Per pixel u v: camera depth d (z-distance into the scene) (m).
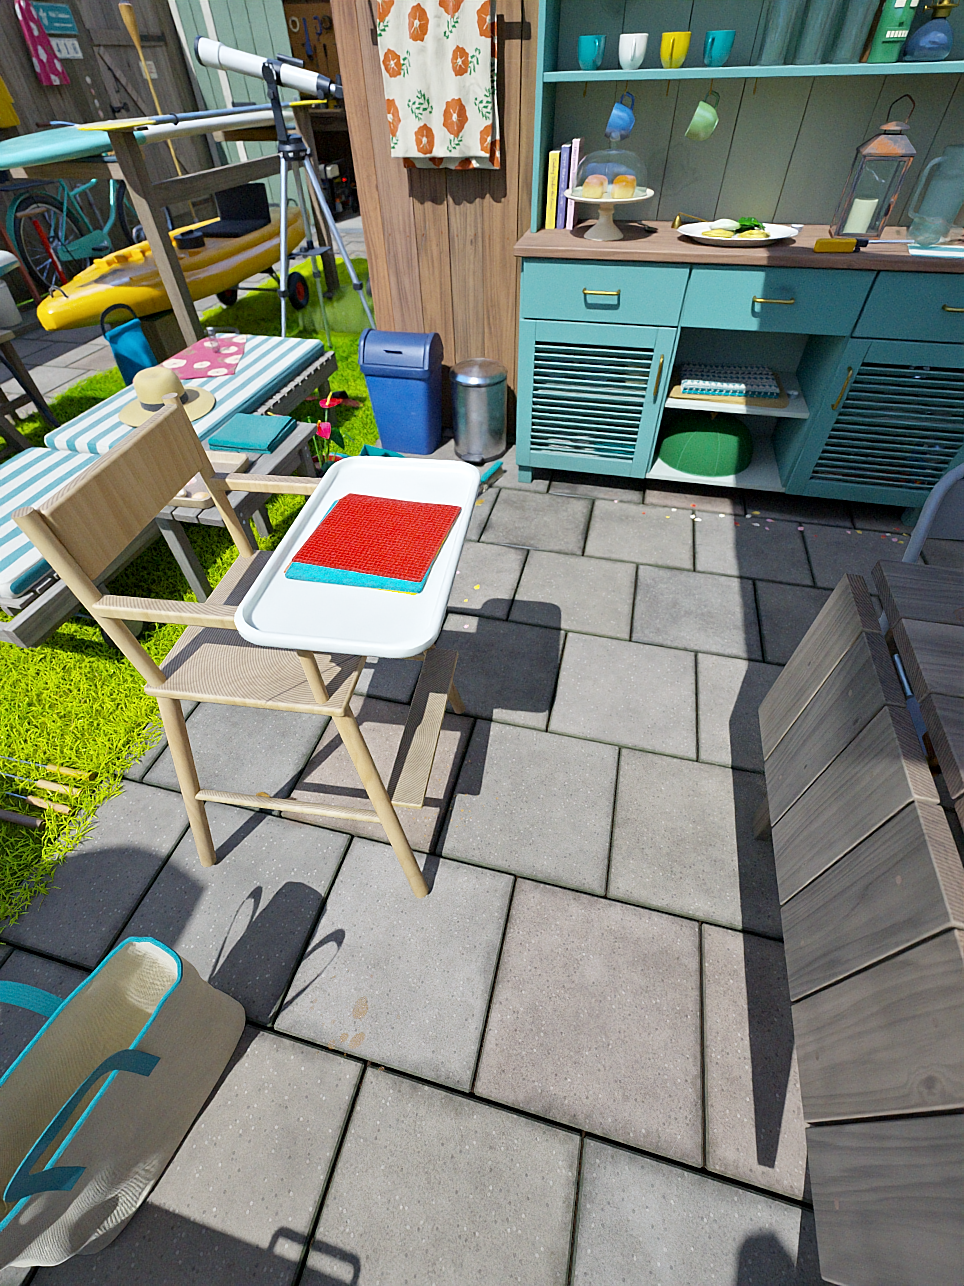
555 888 1.224
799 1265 0.836
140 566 2.054
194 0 5.186
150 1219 0.883
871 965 0.621
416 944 1.151
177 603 0.759
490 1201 0.890
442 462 0.972
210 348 2.574
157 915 1.201
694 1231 0.862
